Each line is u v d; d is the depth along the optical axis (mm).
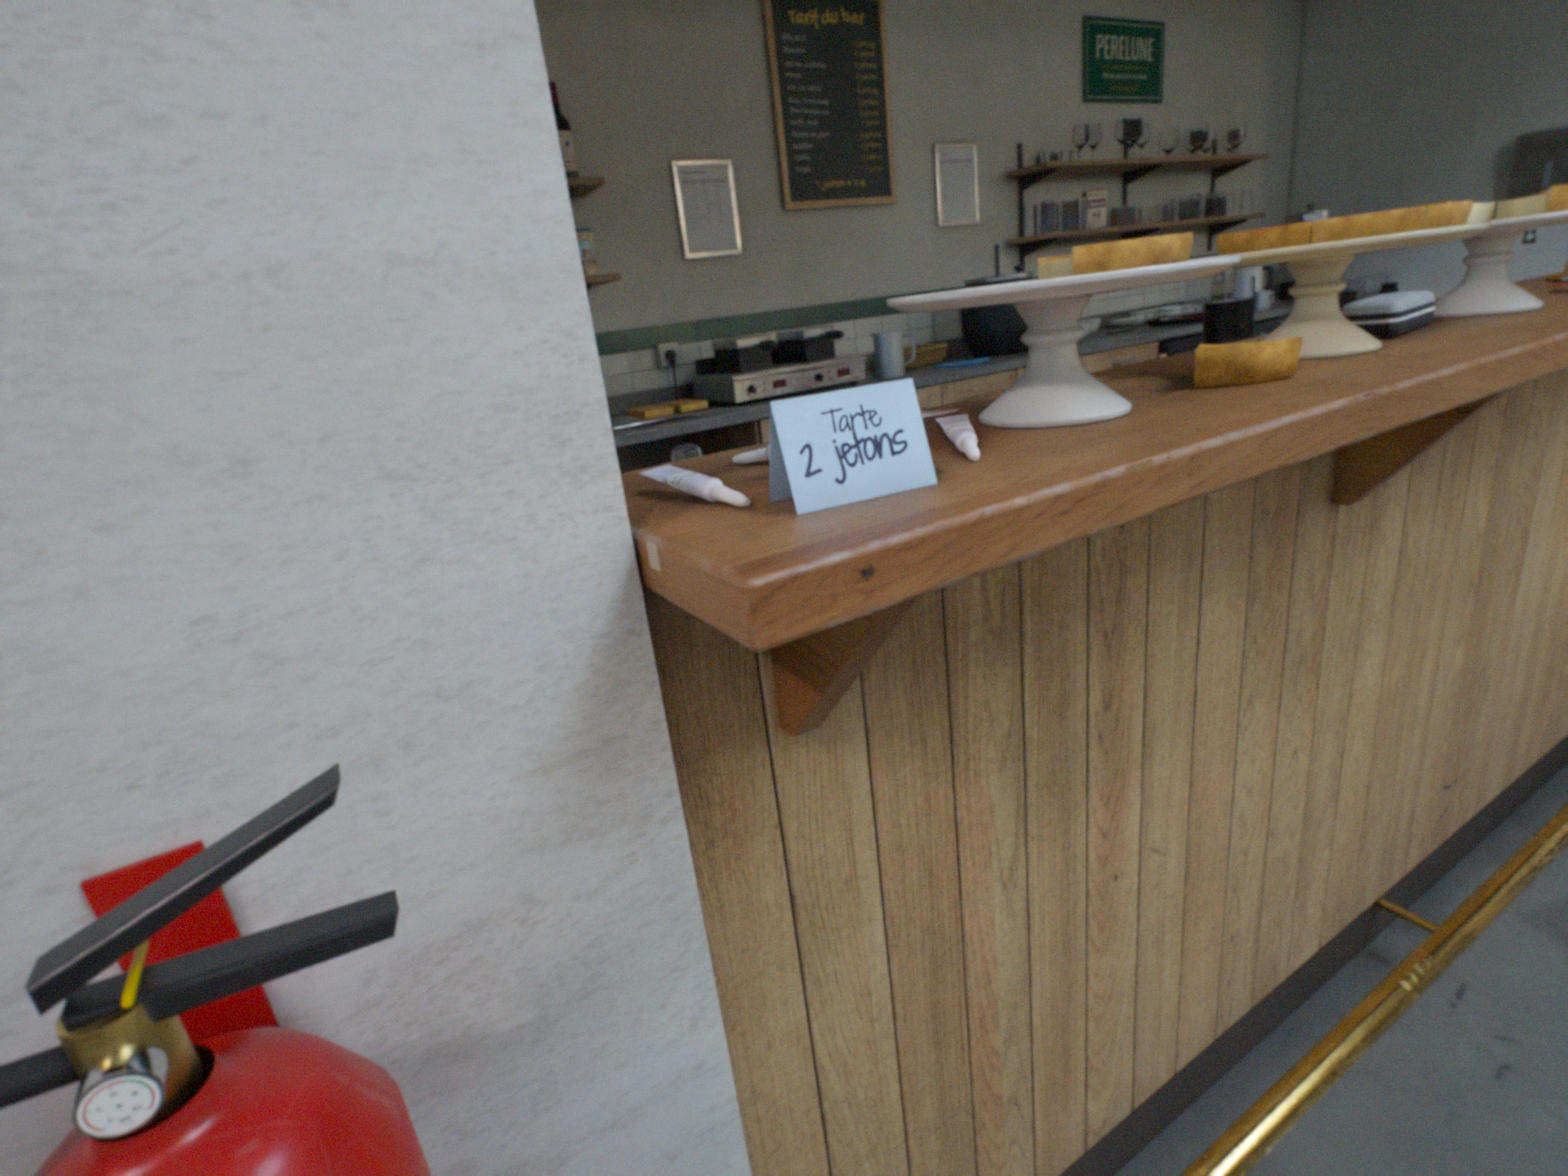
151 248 348
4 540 344
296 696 415
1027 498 466
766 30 2979
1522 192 3888
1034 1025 937
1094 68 3841
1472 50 4003
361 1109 361
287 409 386
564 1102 558
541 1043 538
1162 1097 1165
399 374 408
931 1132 878
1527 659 1548
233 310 367
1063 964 941
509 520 452
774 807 663
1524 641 1516
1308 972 1344
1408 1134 1147
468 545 444
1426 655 1292
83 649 366
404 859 463
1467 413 884
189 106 344
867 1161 830
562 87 2679
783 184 3140
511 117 409
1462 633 1350
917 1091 848
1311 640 1081
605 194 2825
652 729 529
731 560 412
